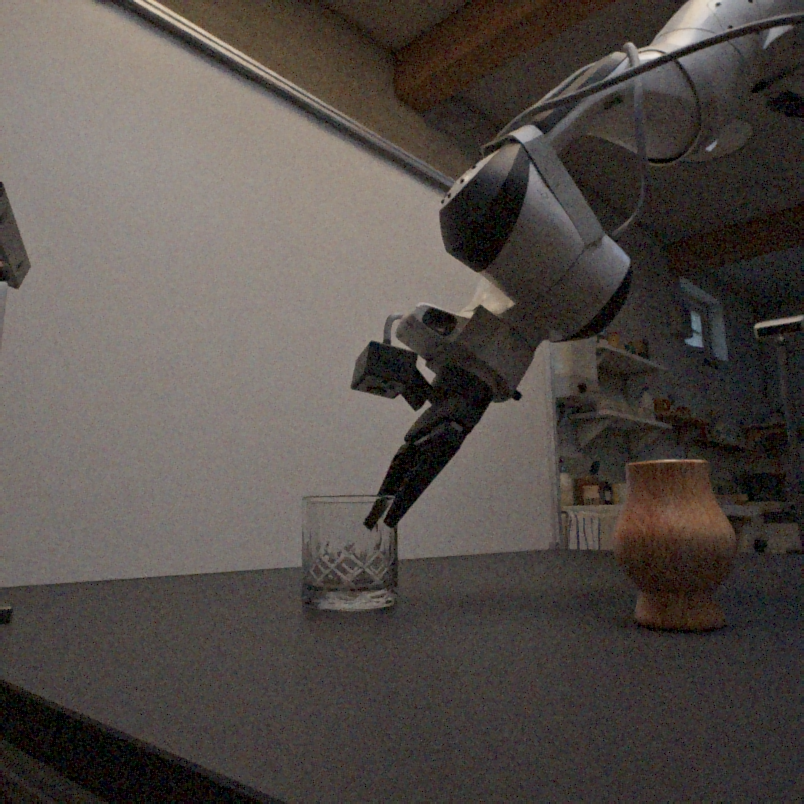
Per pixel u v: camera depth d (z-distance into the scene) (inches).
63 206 34.88
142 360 37.02
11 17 34.15
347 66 91.94
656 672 12.16
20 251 22.80
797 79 26.51
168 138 40.12
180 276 39.50
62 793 11.27
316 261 47.88
